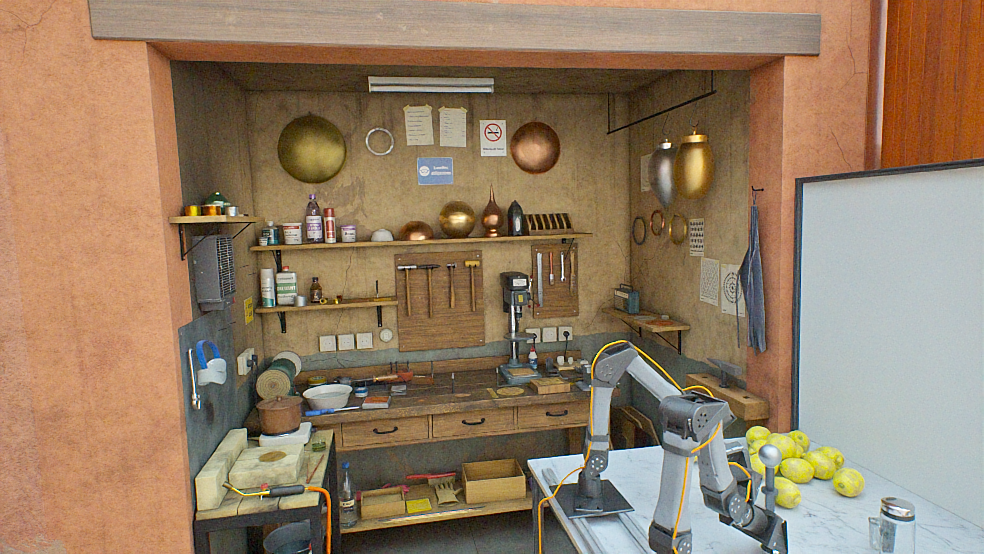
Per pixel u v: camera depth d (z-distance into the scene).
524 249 3.412
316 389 2.877
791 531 1.506
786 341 2.251
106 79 1.734
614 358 1.556
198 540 1.933
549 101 3.360
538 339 3.443
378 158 3.208
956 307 1.534
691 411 1.169
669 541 1.163
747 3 2.094
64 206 1.743
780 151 2.185
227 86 2.688
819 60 2.168
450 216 3.110
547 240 3.433
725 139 2.521
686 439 1.195
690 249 2.845
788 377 2.267
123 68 1.740
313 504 1.999
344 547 3.138
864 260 1.815
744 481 1.327
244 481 2.094
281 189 3.128
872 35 2.195
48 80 1.707
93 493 1.831
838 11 2.164
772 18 2.104
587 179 3.445
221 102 2.566
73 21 1.705
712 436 1.203
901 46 2.052
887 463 1.772
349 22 1.835
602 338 3.555
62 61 1.709
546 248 3.418
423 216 3.283
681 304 2.959
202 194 2.215
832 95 2.191
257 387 2.707
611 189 3.479
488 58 2.029
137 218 1.783
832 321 1.957
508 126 3.328
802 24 2.129
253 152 3.085
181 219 1.852
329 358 3.256
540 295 3.421
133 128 1.759
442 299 3.328
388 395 2.958
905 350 1.690
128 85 1.746
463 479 3.199
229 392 2.443
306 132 3.077
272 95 3.077
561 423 2.960
